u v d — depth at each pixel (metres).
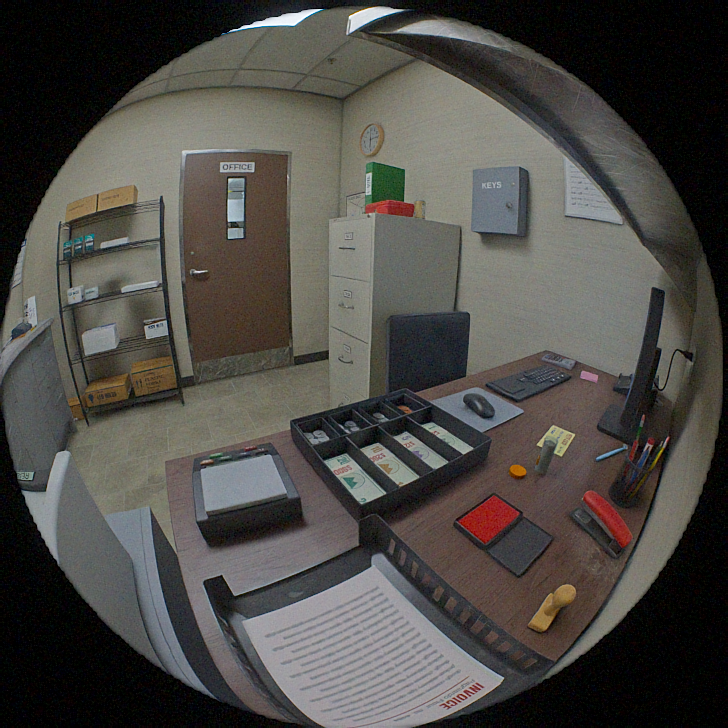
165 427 1.924
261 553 0.397
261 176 2.273
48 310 1.567
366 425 0.696
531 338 1.463
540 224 1.266
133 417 1.993
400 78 1.670
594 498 0.405
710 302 0.276
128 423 1.909
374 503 0.457
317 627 0.287
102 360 2.020
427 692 0.192
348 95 2.210
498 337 1.642
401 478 0.563
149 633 0.228
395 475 0.571
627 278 0.961
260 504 0.431
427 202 1.857
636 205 0.436
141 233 1.905
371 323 1.558
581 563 0.342
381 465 0.598
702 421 0.247
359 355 1.712
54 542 0.127
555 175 1.105
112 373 2.104
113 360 2.082
